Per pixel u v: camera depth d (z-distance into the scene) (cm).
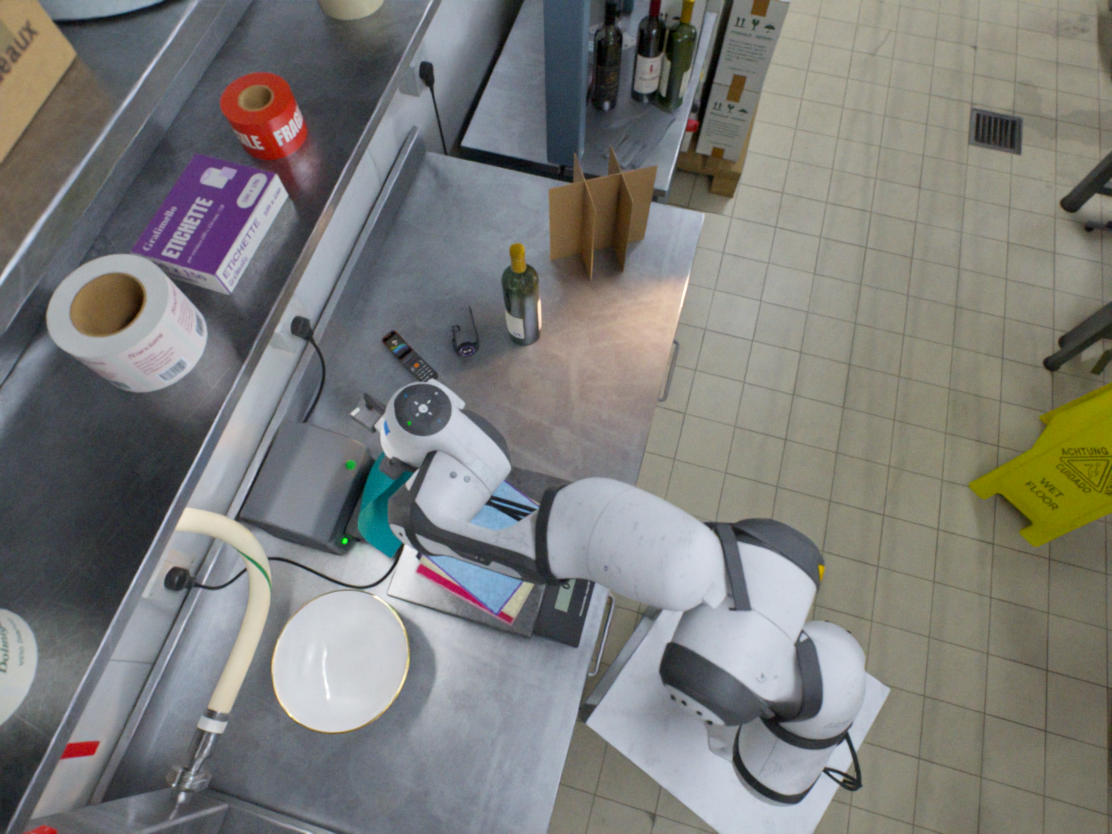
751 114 244.3
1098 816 193.7
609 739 121.9
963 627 213.6
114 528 71.4
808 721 69.3
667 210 164.0
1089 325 237.0
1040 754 199.9
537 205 164.9
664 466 234.4
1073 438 193.0
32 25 47.4
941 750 200.6
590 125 187.5
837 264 264.8
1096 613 214.8
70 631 67.5
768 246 268.2
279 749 120.6
